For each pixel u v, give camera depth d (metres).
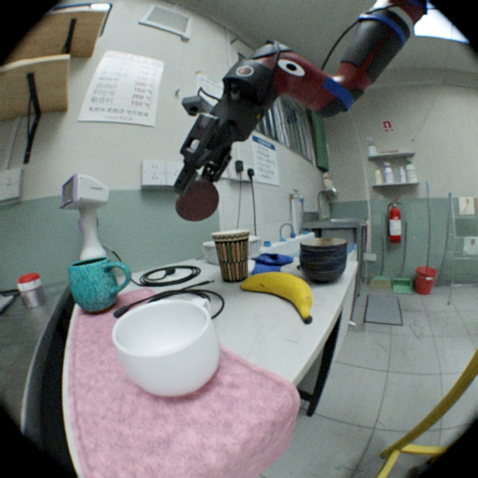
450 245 0.945
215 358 0.102
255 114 0.210
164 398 0.084
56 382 0.090
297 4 0.462
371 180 1.621
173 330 0.150
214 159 0.236
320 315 0.199
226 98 0.194
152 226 0.530
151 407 0.072
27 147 0.161
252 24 0.790
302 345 0.150
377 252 1.679
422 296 1.058
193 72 0.585
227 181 0.774
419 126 0.981
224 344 0.166
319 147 1.689
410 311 0.952
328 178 1.815
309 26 0.728
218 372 0.120
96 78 0.275
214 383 0.106
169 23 0.381
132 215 0.476
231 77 0.164
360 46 0.115
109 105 0.353
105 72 0.291
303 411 0.498
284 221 1.157
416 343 0.602
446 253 0.991
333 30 0.694
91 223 0.287
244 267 0.366
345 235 1.168
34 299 0.134
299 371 0.116
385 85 1.082
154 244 0.535
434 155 0.946
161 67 0.457
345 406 0.447
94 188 0.270
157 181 0.504
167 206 0.569
